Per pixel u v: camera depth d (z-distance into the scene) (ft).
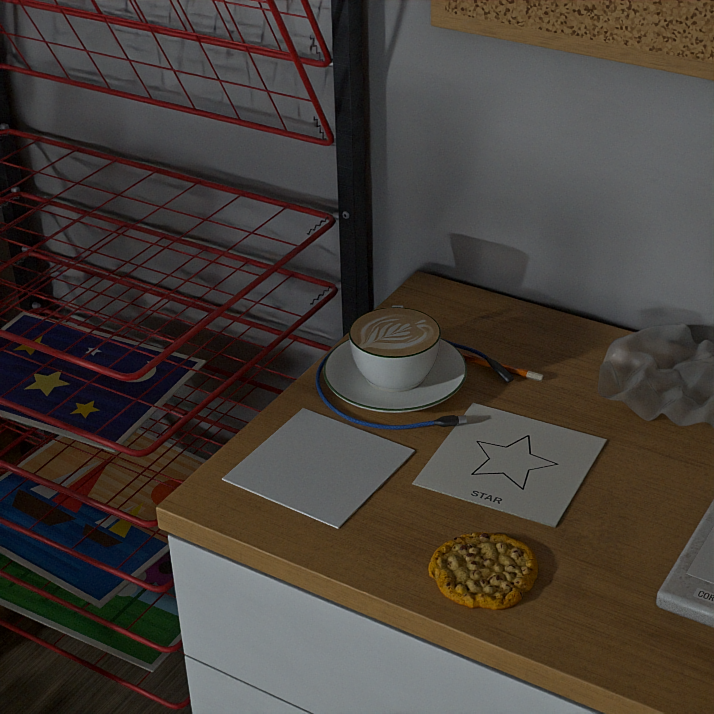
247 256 6.104
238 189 5.769
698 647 3.800
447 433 4.649
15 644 7.927
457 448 4.567
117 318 6.194
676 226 4.878
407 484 4.429
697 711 3.608
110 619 5.955
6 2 6.116
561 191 5.063
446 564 4.080
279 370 6.364
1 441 7.615
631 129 4.781
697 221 4.823
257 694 4.595
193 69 5.724
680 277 4.974
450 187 5.323
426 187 5.385
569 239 5.149
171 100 5.878
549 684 3.787
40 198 6.468
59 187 6.549
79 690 7.622
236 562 4.296
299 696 4.468
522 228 5.239
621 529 4.220
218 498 4.393
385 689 4.201
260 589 4.286
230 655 4.563
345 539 4.215
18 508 6.085
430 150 5.286
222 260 6.202
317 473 4.476
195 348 6.604
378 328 4.806
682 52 4.462
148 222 6.338
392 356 4.656
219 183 5.972
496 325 5.202
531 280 5.339
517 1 4.689
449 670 3.991
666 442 4.577
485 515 4.292
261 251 6.042
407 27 5.062
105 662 7.795
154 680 7.674
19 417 5.546
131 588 6.114
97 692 7.607
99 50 5.958
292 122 5.582
